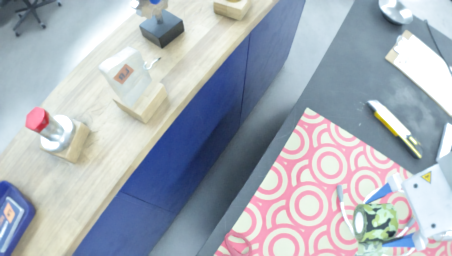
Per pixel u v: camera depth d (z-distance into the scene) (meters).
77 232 0.502
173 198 1.086
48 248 0.482
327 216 0.524
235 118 1.308
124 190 0.614
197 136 0.916
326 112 0.630
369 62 0.704
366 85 0.668
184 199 1.291
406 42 0.739
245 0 0.732
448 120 0.625
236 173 1.496
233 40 0.725
